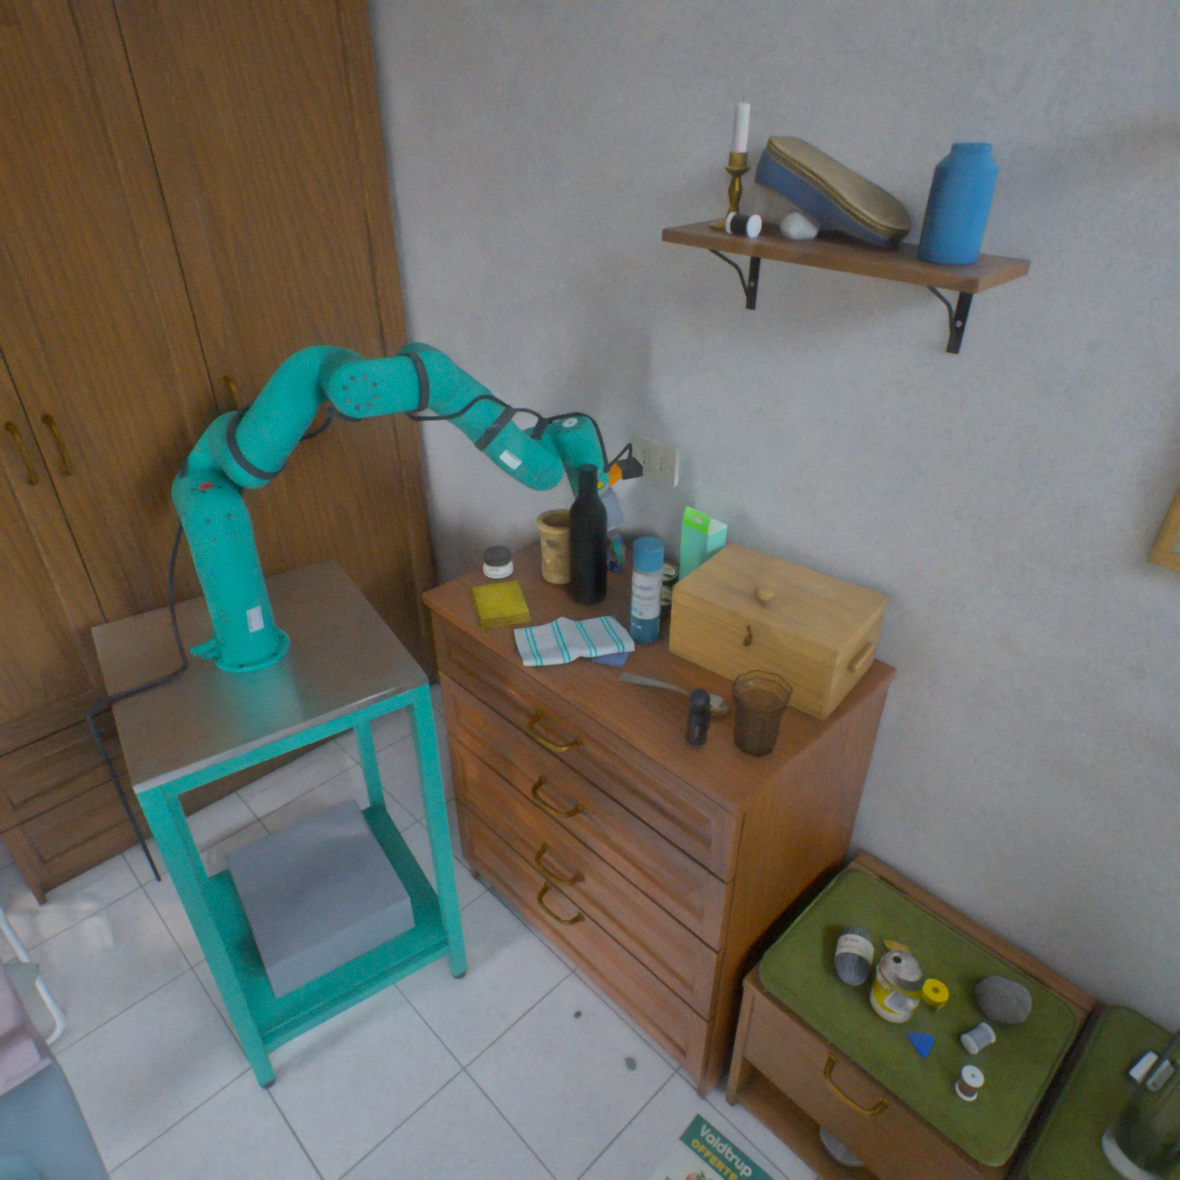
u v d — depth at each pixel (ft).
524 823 5.466
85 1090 5.324
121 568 5.857
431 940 5.688
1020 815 4.370
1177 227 2.962
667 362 4.933
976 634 4.151
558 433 4.745
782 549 4.846
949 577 4.138
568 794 4.871
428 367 4.052
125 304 5.230
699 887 4.270
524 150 5.112
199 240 5.383
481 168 5.452
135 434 5.574
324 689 4.398
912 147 3.497
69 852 6.426
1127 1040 4.080
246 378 5.974
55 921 6.378
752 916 4.499
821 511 4.544
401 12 5.432
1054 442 3.538
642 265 4.788
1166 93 2.844
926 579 4.236
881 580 4.434
